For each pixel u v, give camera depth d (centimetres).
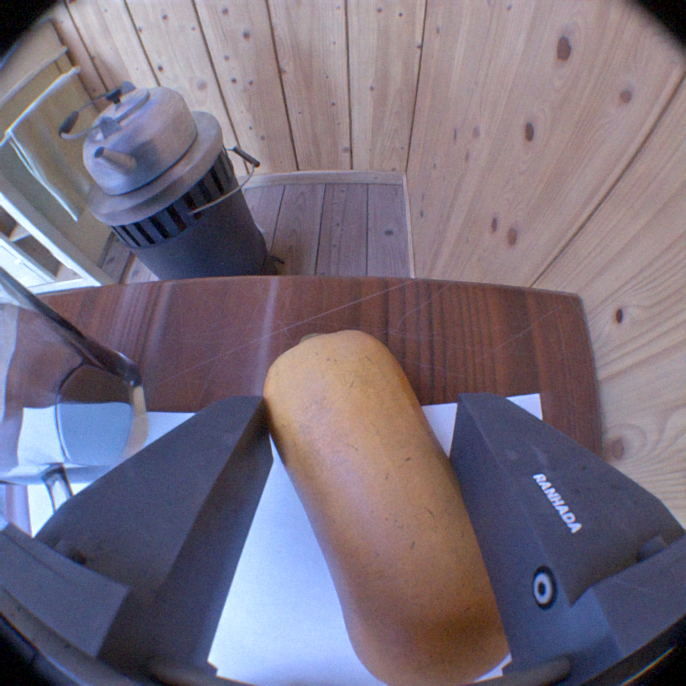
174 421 13.0
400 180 96.6
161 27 38.8
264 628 9.9
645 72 5.7
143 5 30.1
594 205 14.1
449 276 48.4
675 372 8.4
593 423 12.3
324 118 75.4
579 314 14.2
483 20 20.0
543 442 6.5
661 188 8.0
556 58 12.1
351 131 80.9
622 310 12.2
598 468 5.3
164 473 5.8
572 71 11.2
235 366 13.8
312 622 10.0
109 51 39.4
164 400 13.4
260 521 11.6
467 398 9.0
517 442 6.7
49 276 72.1
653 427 9.4
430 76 49.0
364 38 50.3
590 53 8.7
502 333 13.9
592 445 12.0
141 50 43.4
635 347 11.2
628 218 10.9
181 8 35.2
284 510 11.8
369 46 52.5
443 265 54.1
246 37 48.1
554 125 15.6
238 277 15.4
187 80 57.5
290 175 96.0
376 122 76.2
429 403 13.1
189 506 5.0
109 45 37.5
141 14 32.6
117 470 5.7
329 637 9.7
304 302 14.7
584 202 14.9
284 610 10.2
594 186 13.6
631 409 11.2
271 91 65.6
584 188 14.5
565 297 14.5
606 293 13.6
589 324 15.3
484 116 27.7
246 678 8.7
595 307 14.7
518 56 17.4
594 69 9.2
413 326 14.2
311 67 58.9
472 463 7.7
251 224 59.9
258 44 50.7
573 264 16.7
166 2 31.9
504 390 13.1
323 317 14.4
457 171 40.7
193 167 36.0
